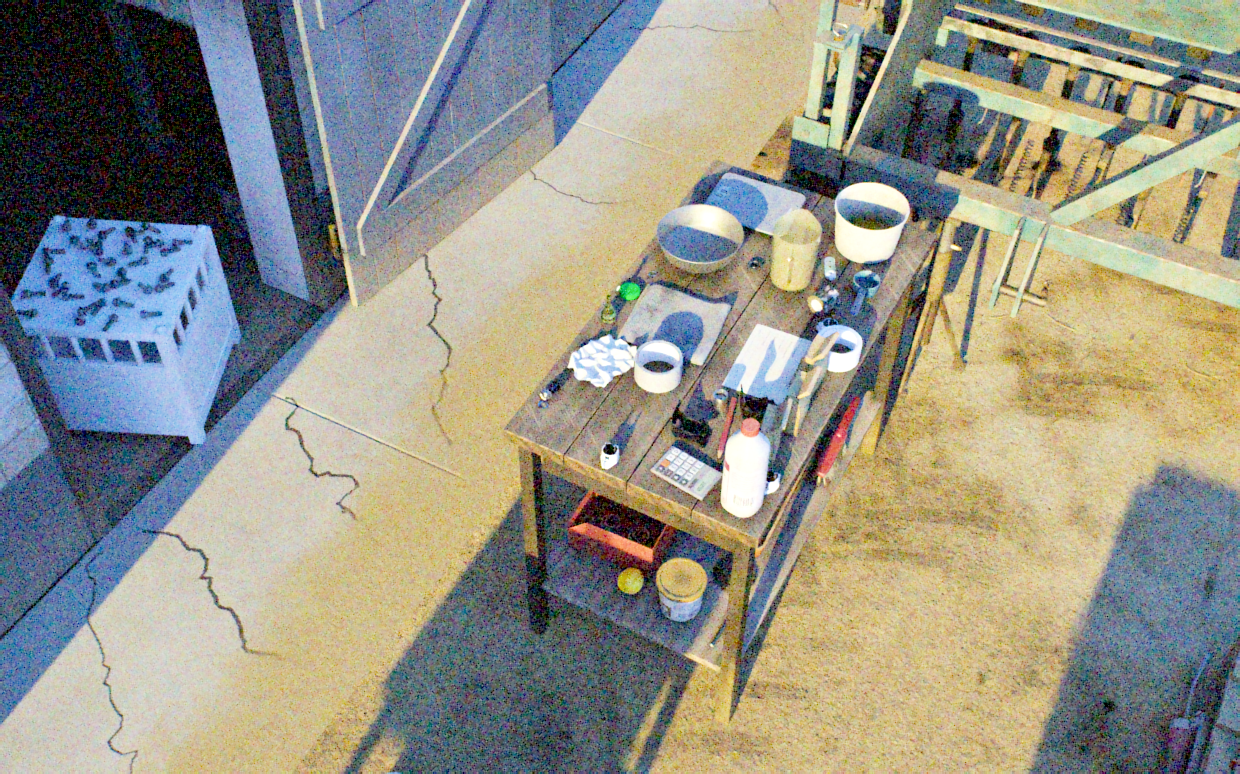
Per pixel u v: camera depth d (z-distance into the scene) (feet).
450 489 12.824
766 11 17.962
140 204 15.379
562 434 9.837
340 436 13.236
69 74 16.878
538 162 15.948
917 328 13.233
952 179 12.218
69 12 17.704
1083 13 12.691
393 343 14.044
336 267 14.230
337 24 12.177
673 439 9.816
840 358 10.150
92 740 11.187
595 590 11.248
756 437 8.911
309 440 13.200
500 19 14.076
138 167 15.787
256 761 11.059
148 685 11.499
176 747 11.143
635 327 10.506
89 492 12.056
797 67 17.175
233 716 11.312
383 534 12.486
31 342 12.628
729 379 10.195
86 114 16.390
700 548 11.528
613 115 16.533
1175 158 10.876
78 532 12.158
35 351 12.761
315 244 13.706
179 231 12.955
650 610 11.128
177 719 11.300
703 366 10.282
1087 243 11.795
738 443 8.933
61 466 11.631
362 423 13.345
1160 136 12.817
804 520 11.729
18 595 11.789
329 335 14.110
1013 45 13.521
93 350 13.664
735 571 9.768
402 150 13.623
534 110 15.232
